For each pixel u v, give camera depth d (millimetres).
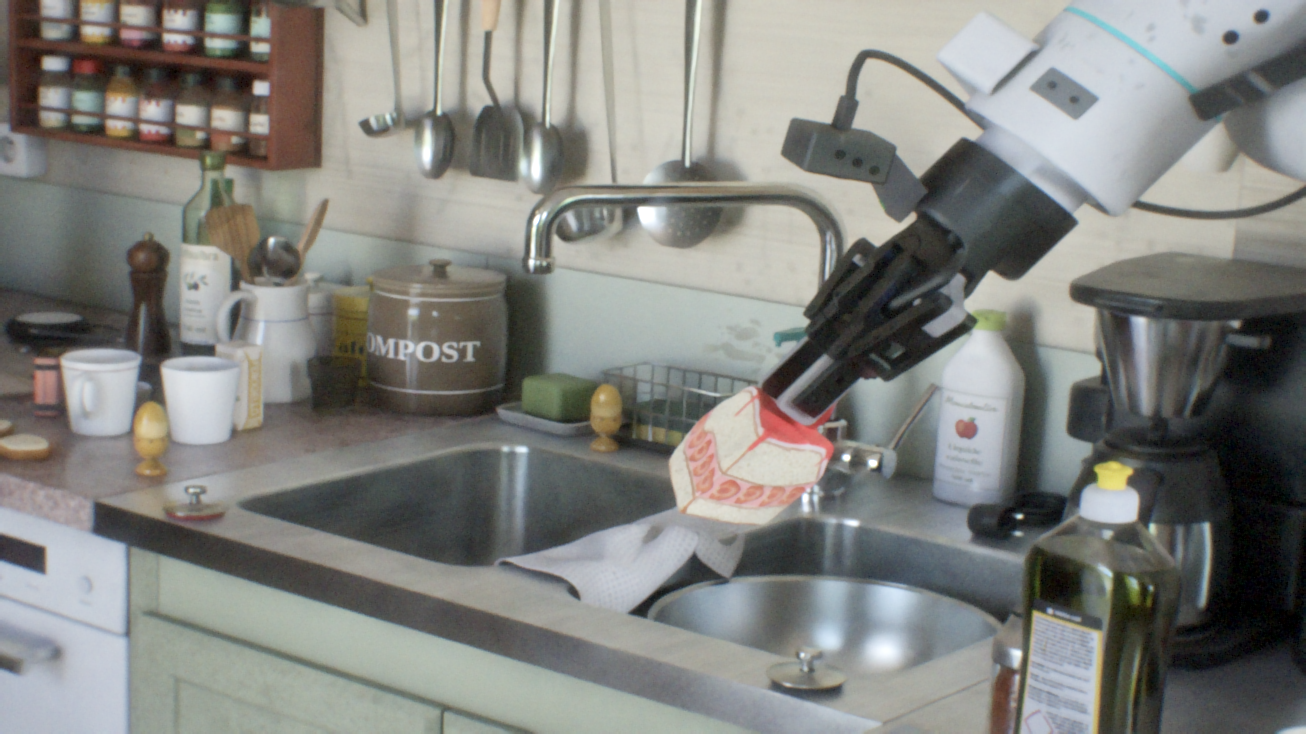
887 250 1188
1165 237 2233
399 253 2845
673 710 1887
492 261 2754
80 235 3209
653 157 2593
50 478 2305
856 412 2474
